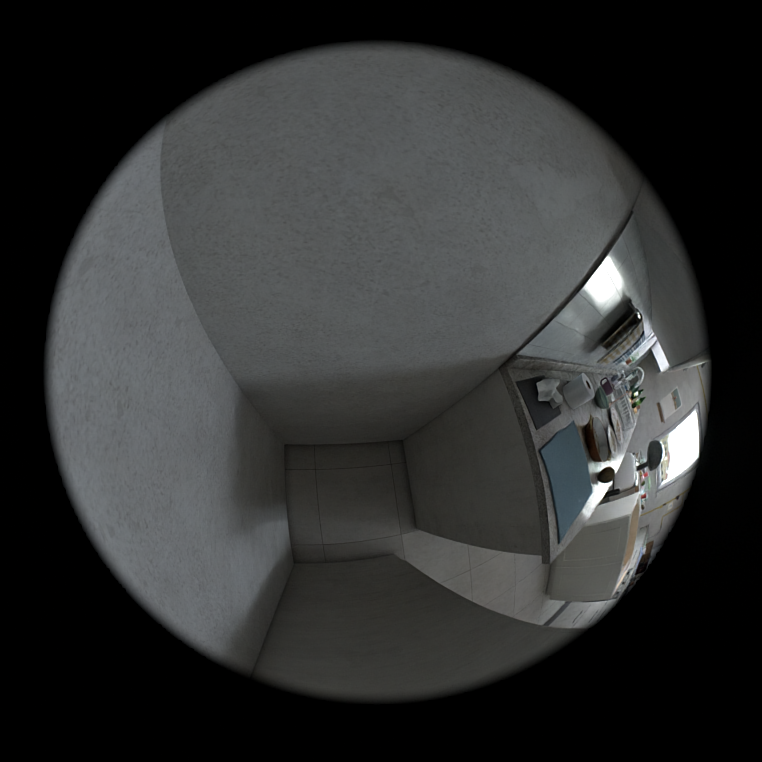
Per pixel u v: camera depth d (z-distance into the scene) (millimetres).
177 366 207
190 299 221
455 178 146
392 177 148
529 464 411
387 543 907
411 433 1148
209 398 309
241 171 105
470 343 433
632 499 454
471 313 348
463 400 722
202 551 155
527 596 640
